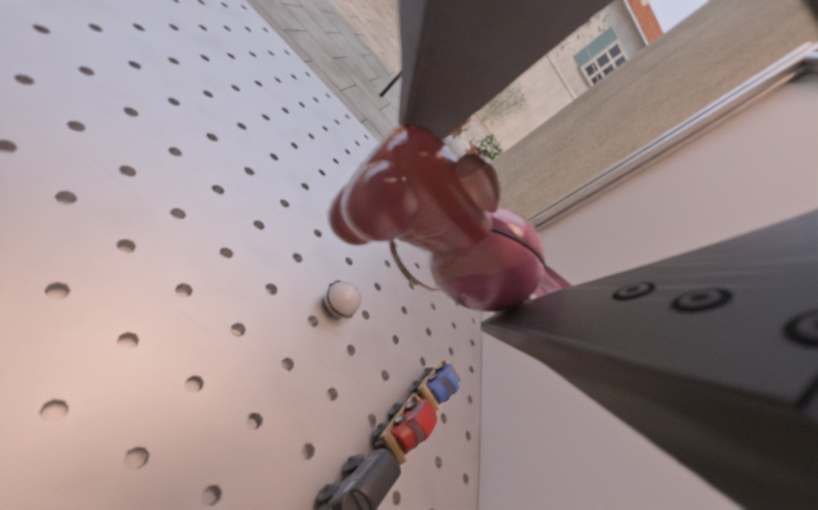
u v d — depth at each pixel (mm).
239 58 417
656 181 485
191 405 193
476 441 387
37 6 229
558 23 62
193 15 386
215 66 371
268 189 340
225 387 214
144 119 265
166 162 262
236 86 385
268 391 235
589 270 464
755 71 560
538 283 78
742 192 354
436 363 408
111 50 269
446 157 65
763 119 397
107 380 166
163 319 205
